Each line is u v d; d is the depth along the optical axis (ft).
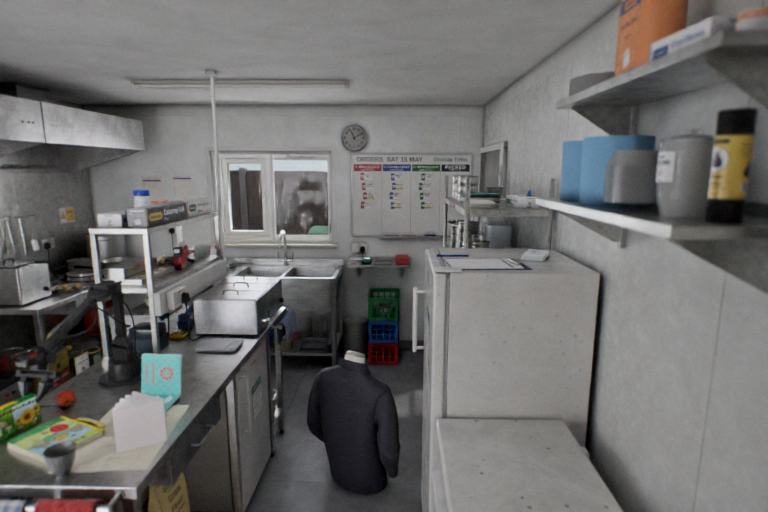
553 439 5.886
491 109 13.834
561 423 6.259
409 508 8.691
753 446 3.551
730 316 3.807
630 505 5.415
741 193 2.998
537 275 6.062
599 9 5.959
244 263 15.790
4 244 12.129
